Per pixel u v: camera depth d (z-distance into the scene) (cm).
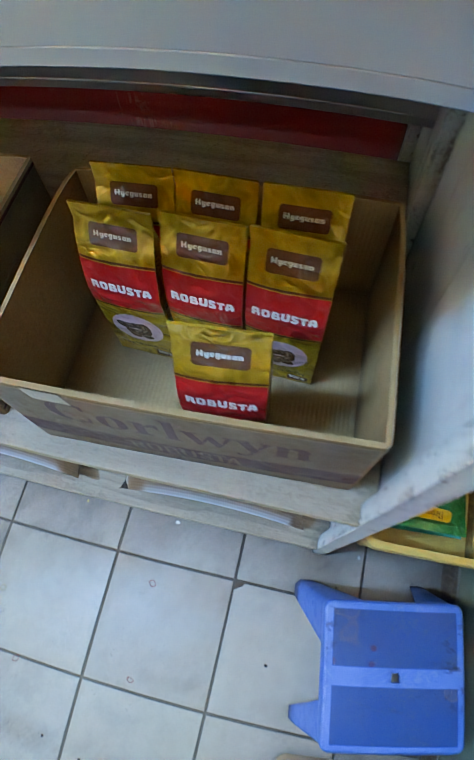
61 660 100.3
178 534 111.8
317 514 58.9
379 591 105.5
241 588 106.5
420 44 26.4
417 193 61.6
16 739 92.9
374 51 27.6
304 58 29.1
